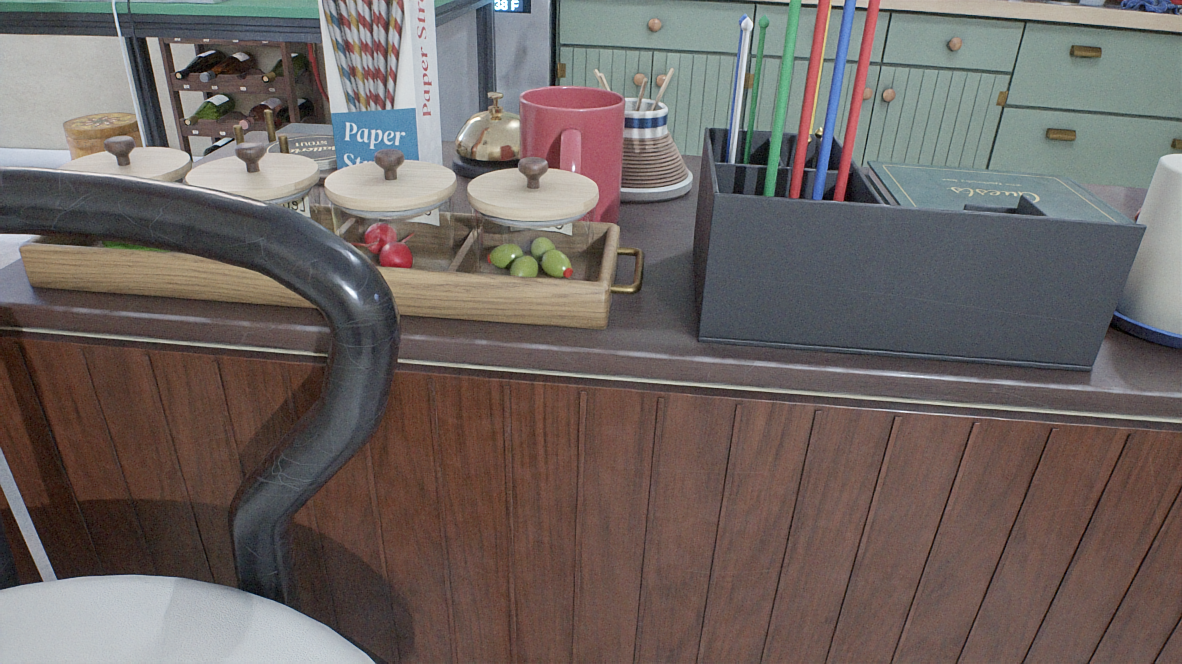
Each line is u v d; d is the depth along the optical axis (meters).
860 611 0.513
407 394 0.461
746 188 0.483
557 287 0.454
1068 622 0.502
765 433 0.450
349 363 0.323
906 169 0.739
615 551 0.506
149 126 2.365
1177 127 2.317
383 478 0.494
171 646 0.325
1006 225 0.406
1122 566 0.475
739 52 0.481
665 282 0.529
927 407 0.439
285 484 0.351
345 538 0.524
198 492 0.516
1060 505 0.456
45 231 0.321
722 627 0.531
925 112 2.374
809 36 2.302
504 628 0.552
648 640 0.544
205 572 0.555
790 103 2.401
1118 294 0.418
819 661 0.539
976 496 0.459
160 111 2.370
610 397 0.448
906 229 0.412
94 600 0.347
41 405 0.493
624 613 0.533
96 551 0.555
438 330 0.459
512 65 2.368
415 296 0.466
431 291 0.463
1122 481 0.444
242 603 0.353
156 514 0.531
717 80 2.389
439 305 0.467
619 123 0.576
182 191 0.319
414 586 0.540
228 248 0.312
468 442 0.474
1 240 2.676
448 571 0.527
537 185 0.478
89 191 0.316
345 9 0.531
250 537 0.368
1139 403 0.430
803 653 0.537
